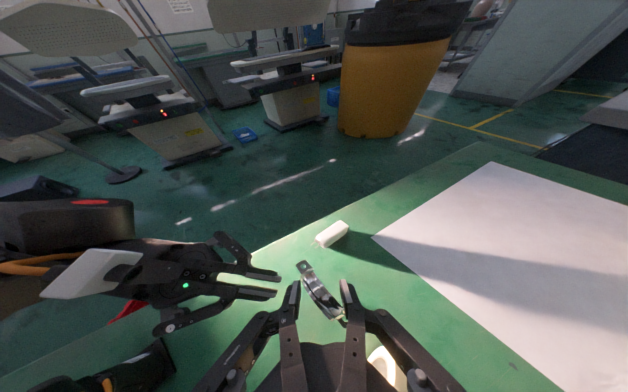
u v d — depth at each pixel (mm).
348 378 76
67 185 1775
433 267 351
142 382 245
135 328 323
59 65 2233
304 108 2319
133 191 1764
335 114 2639
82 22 1108
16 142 2255
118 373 230
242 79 1906
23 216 120
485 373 248
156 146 1806
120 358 295
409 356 90
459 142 1859
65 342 921
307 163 1836
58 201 153
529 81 2057
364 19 1201
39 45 1126
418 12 1153
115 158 2282
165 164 1968
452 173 532
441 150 1790
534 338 268
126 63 1491
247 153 2081
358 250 389
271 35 3098
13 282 118
